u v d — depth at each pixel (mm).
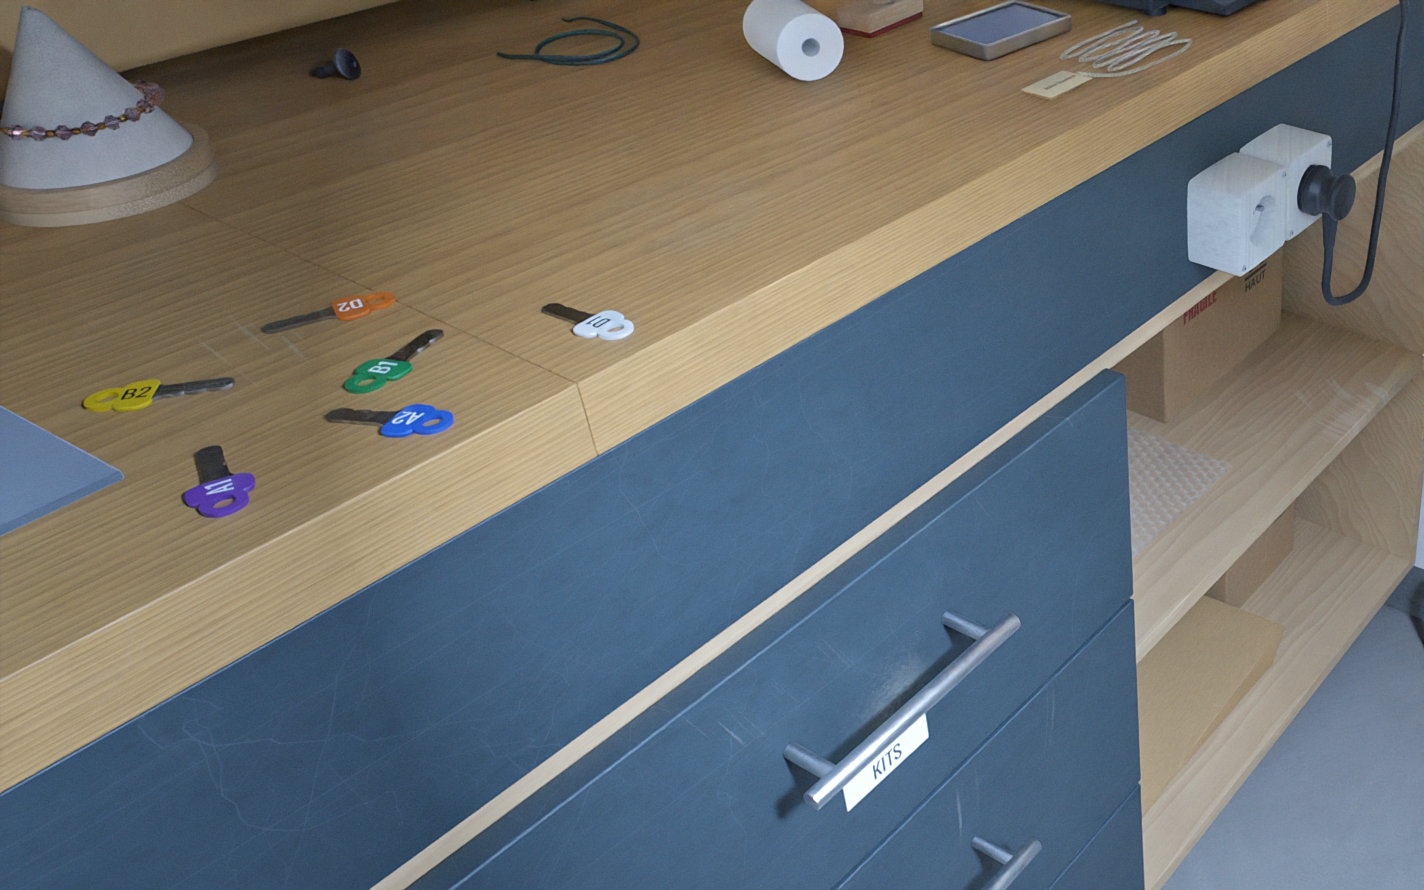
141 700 494
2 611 481
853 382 770
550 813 647
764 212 765
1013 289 874
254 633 522
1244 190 1013
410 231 730
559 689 653
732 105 893
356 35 974
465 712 612
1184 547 1304
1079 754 1091
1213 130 1035
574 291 683
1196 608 1625
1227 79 1032
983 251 838
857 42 1002
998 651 945
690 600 710
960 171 821
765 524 741
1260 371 1573
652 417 656
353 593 552
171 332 637
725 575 726
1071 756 1080
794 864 816
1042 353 922
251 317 651
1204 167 1039
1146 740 1450
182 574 500
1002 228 848
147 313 650
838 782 761
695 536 700
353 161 799
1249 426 1479
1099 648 1070
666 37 995
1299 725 1671
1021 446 909
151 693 496
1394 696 1717
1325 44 1155
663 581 690
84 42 807
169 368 612
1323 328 1660
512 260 707
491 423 587
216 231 721
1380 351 1620
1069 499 970
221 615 510
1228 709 1528
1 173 717
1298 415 1500
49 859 482
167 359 618
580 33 991
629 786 685
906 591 836
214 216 735
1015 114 899
